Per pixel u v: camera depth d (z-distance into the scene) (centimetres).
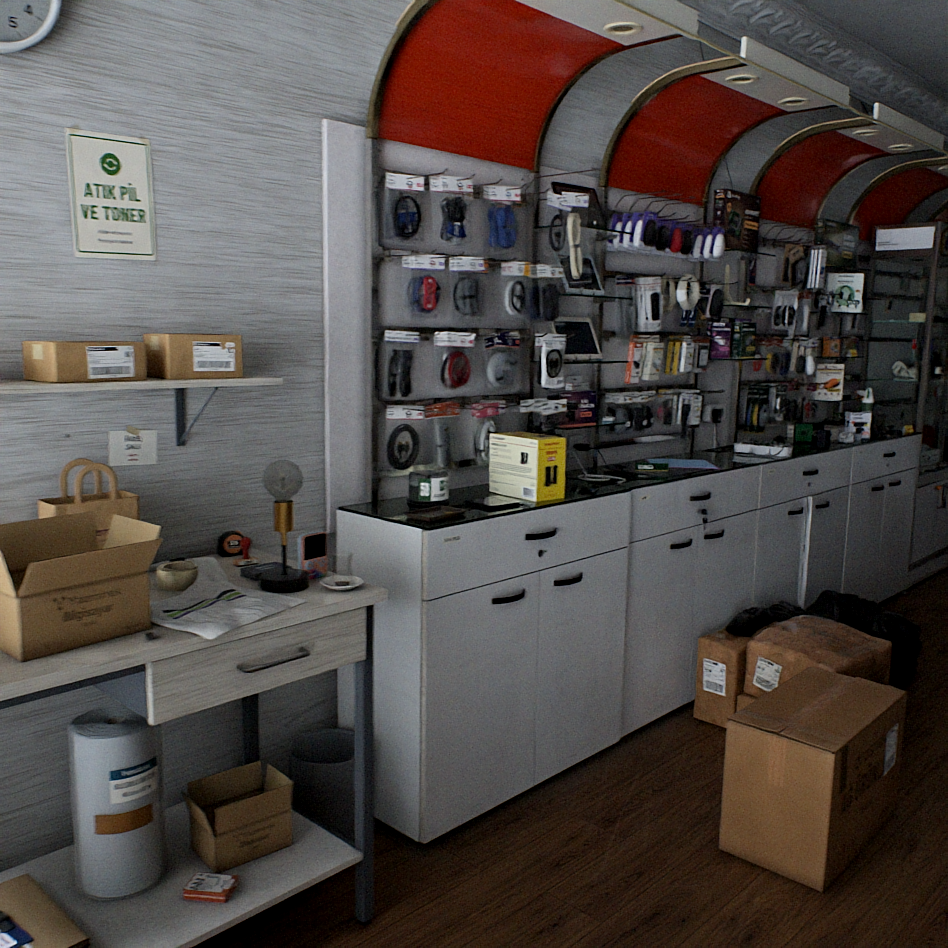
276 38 254.9
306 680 290.3
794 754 258.4
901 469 526.0
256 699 268.7
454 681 272.0
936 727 368.1
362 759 231.7
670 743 349.5
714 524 376.8
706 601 379.9
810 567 446.6
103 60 222.0
